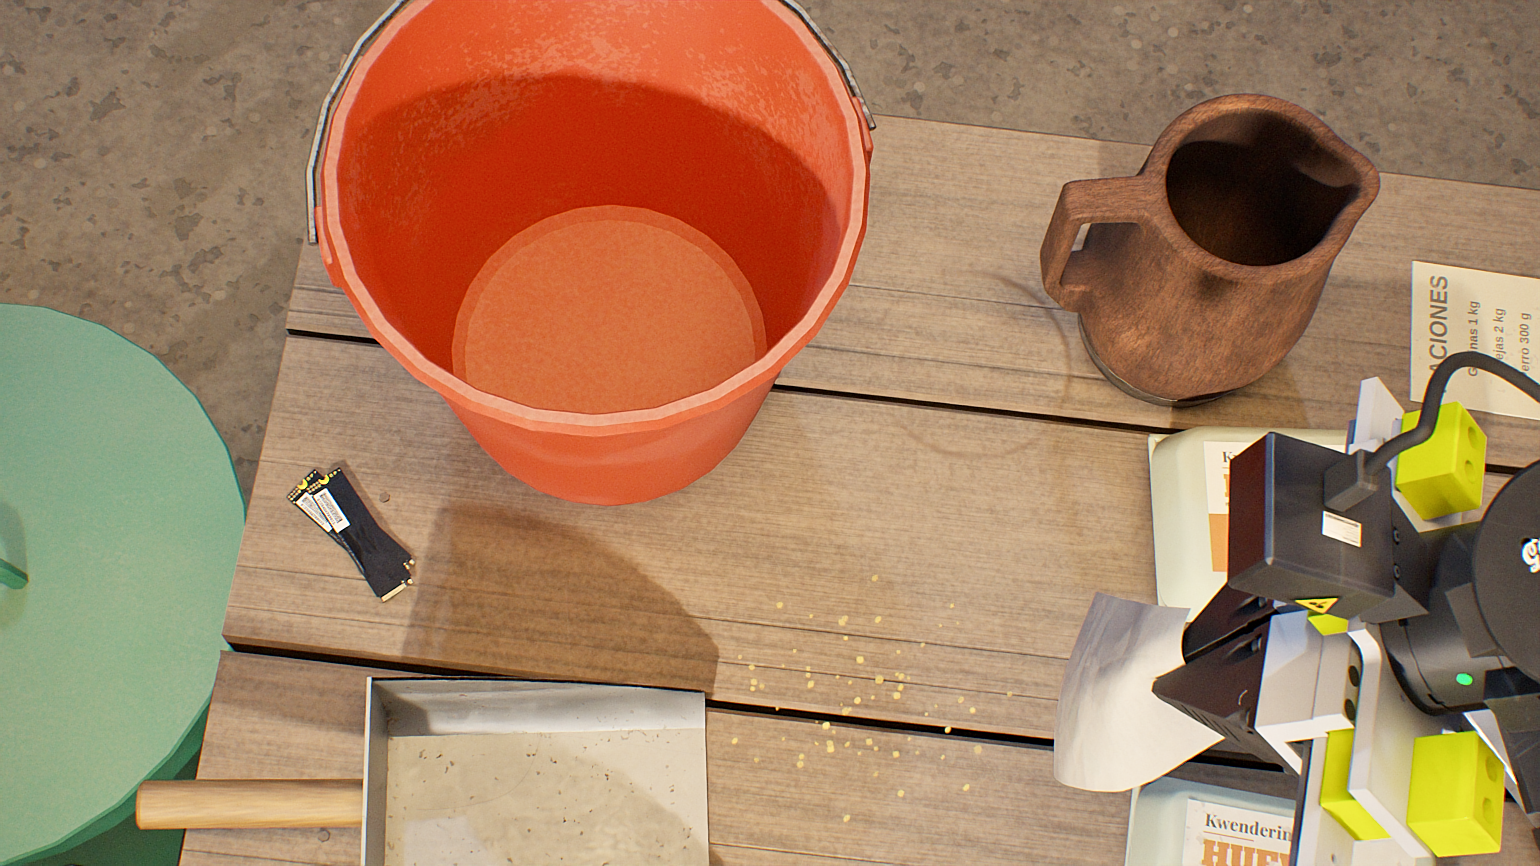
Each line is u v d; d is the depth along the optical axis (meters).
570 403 1.083
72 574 1.328
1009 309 1.119
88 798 1.297
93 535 1.341
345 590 1.044
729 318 1.106
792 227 1.011
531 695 0.993
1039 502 1.078
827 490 1.075
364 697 1.024
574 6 0.962
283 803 0.947
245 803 0.943
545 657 1.035
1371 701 0.570
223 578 1.354
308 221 0.885
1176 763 0.700
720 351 1.098
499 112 1.012
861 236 0.882
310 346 1.093
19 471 1.351
